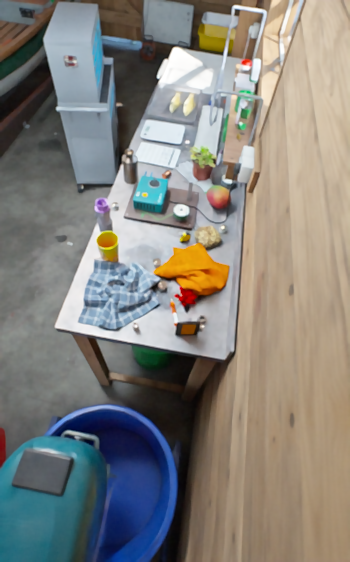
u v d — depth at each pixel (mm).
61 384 1770
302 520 380
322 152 531
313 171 558
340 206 428
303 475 391
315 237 495
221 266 1205
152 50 3892
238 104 1438
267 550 458
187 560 1109
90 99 1975
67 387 1764
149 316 1077
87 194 2591
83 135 2177
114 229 1271
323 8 682
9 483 563
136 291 1112
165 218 1302
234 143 1343
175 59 2198
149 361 1665
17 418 1657
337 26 571
